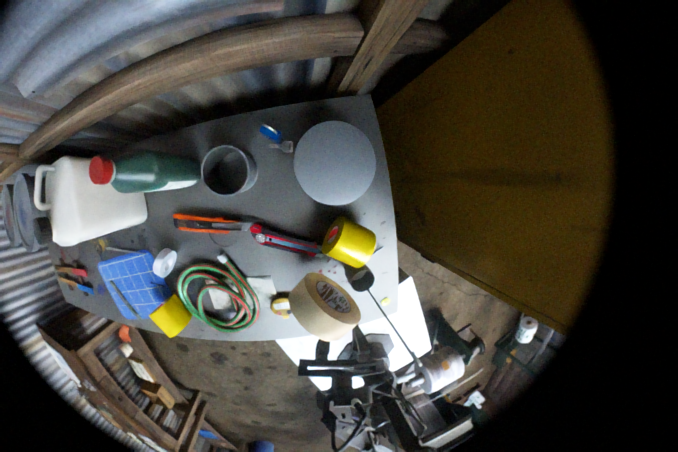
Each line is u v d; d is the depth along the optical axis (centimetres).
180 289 38.0
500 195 18.7
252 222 40.3
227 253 39.9
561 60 5.9
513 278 14.2
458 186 28.4
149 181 23.9
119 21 14.1
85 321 76.6
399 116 45.5
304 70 44.2
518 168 15.3
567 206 7.5
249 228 40.3
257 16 24.8
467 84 22.0
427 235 39.3
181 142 41.4
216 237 40.1
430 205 37.8
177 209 40.5
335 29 23.3
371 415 61.3
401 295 46.4
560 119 8.0
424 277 115.7
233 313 38.9
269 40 23.4
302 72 45.6
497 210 19.3
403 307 46.1
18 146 23.3
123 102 27.2
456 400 94.2
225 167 40.8
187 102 48.2
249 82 44.4
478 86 19.9
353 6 23.9
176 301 37.1
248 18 24.9
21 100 14.6
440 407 54.6
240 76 42.1
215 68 27.0
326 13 24.2
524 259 13.0
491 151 20.0
